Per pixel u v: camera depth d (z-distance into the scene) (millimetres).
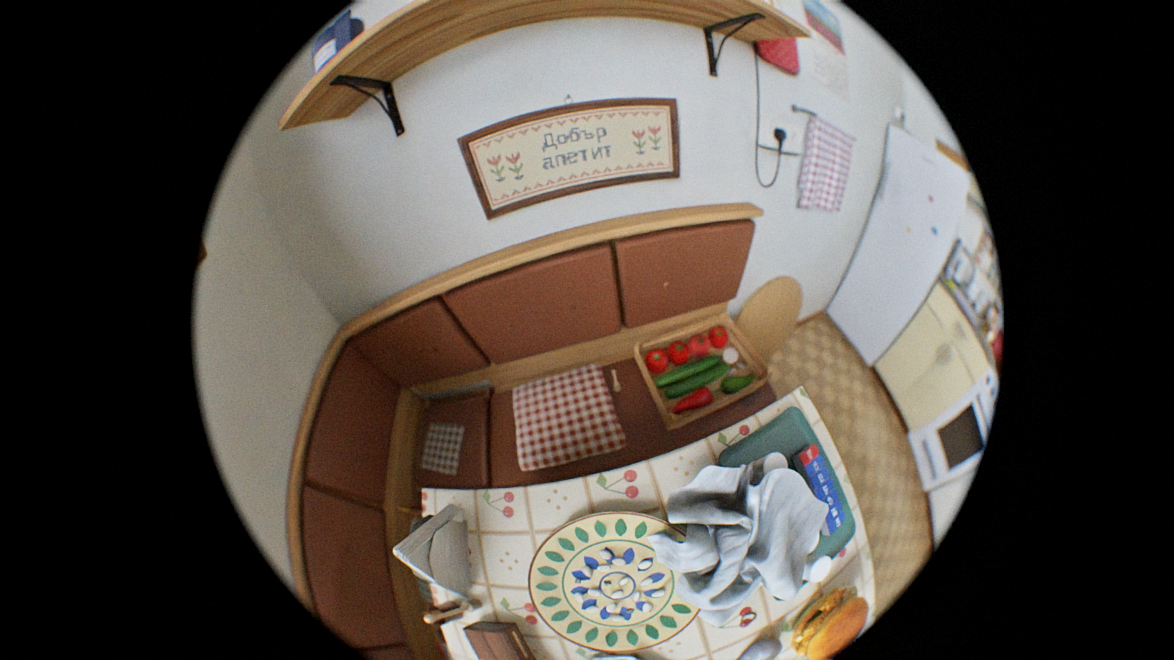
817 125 270
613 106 304
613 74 260
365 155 219
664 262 525
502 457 573
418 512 359
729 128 356
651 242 478
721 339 658
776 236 622
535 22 144
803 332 1148
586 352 767
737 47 183
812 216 574
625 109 313
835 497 138
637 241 474
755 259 683
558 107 288
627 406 637
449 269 456
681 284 588
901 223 365
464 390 846
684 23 154
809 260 752
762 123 324
